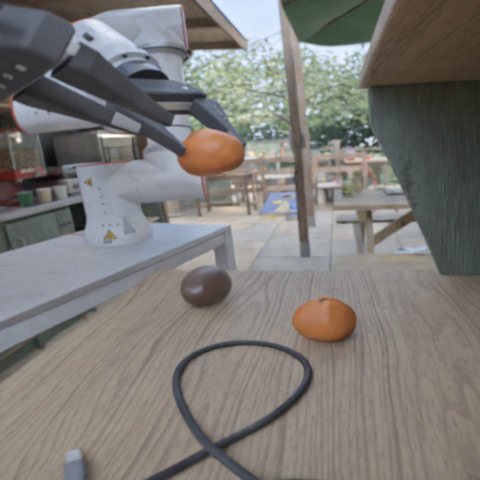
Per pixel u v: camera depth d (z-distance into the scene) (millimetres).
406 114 450
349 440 231
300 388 285
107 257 692
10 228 1693
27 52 184
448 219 483
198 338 393
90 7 1987
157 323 435
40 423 263
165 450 233
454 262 501
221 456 211
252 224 4751
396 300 447
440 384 279
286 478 204
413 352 330
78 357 363
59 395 299
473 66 338
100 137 2654
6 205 1852
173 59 757
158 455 228
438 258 504
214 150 325
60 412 276
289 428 247
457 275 508
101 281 572
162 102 383
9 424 263
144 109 264
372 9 2286
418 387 279
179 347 376
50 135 2894
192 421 252
